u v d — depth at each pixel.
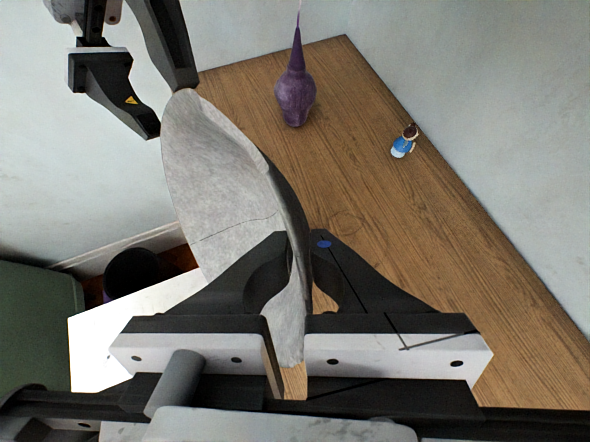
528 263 0.337
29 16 0.328
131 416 0.063
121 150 0.569
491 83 0.300
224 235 0.266
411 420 0.053
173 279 0.601
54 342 0.729
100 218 0.756
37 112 0.432
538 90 0.260
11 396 0.069
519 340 0.296
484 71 0.302
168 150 0.210
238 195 0.240
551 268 0.312
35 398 0.070
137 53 0.413
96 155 0.555
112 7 0.175
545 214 0.296
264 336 0.062
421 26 0.359
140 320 0.068
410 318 0.059
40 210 0.633
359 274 0.089
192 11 0.392
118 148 0.562
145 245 0.990
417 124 0.435
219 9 0.404
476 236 0.348
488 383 0.279
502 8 0.263
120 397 0.067
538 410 0.055
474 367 0.054
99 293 1.036
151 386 0.064
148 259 0.977
